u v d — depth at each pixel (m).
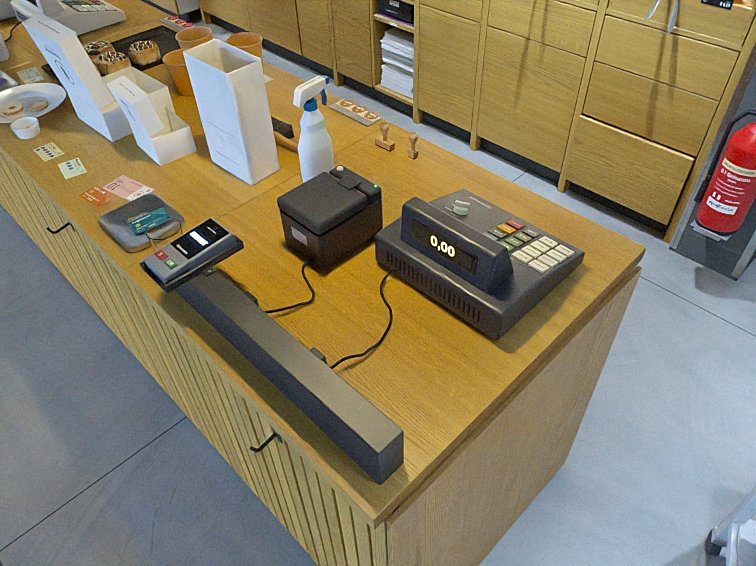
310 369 0.958
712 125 2.250
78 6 2.208
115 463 1.961
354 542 1.162
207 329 1.158
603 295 1.223
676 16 2.089
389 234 1.219
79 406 2.125
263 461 1.400
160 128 1.514
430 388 1.044
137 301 1.514
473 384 1.048
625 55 2.353
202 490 1.885
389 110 3.584
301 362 0.969
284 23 3.882
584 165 2.733
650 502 1.816
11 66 2.042
